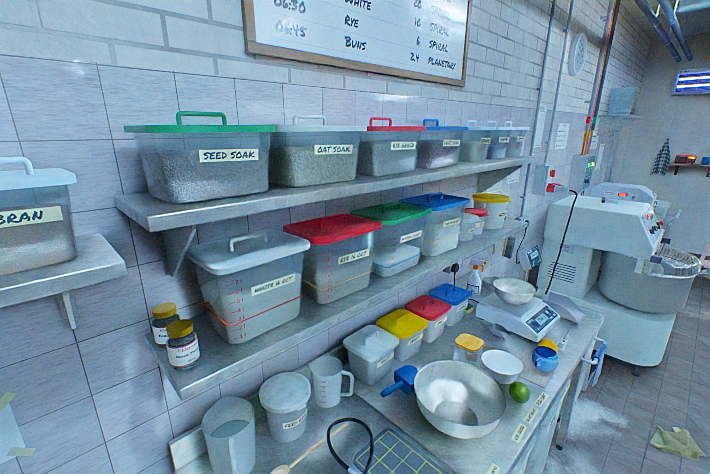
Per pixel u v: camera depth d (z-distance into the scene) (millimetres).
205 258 808
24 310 718
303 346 1311
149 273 872
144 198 748
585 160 3197
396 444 1082
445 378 1296
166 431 997
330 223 1104
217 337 879
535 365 1361
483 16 1683
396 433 1121
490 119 1962
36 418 773
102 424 872
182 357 743
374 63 1235
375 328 1445
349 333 1488
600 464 1949
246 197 756
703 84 4366
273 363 1225
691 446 2047
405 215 1204
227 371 771
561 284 2877
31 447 778
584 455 2003
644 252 2419
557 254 2851
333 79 1140
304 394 1084
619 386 2538
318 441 1097
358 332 1416
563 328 1713
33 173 584
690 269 2554
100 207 771
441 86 1567
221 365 775
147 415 948
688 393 2469
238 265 763
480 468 1009
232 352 820
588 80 3094
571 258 2781
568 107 2870
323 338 1379
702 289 4059
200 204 686
